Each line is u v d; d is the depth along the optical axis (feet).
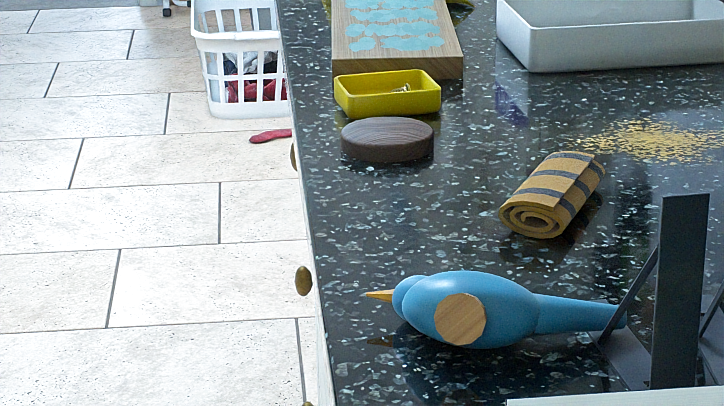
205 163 12.006
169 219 10.827
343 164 3.209
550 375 2.261
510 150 3.281
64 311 9.331
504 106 3.599
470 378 2.255
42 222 10.810
